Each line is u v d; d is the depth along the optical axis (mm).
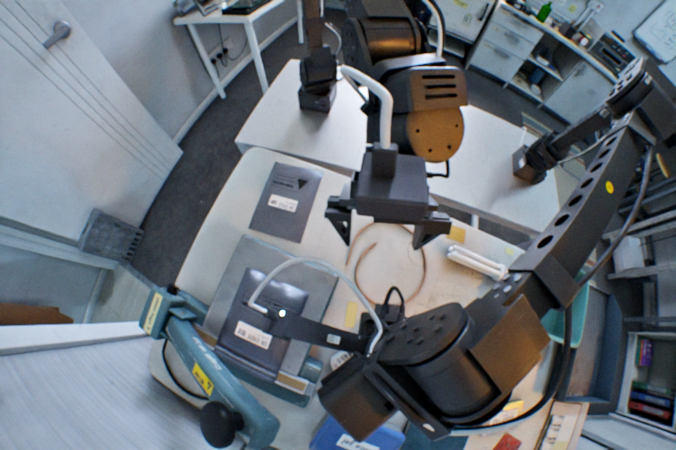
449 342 111
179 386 335
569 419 319
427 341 122
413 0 1239
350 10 186
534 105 1776
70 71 446
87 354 275
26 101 335
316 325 243
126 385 285
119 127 802
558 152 421
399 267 449
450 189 573
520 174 591
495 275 425
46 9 259
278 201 465
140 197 1108
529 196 587
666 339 775
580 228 117
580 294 374
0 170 316
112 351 344
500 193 581
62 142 534
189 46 1063
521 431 325
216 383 201
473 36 1531
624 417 704
